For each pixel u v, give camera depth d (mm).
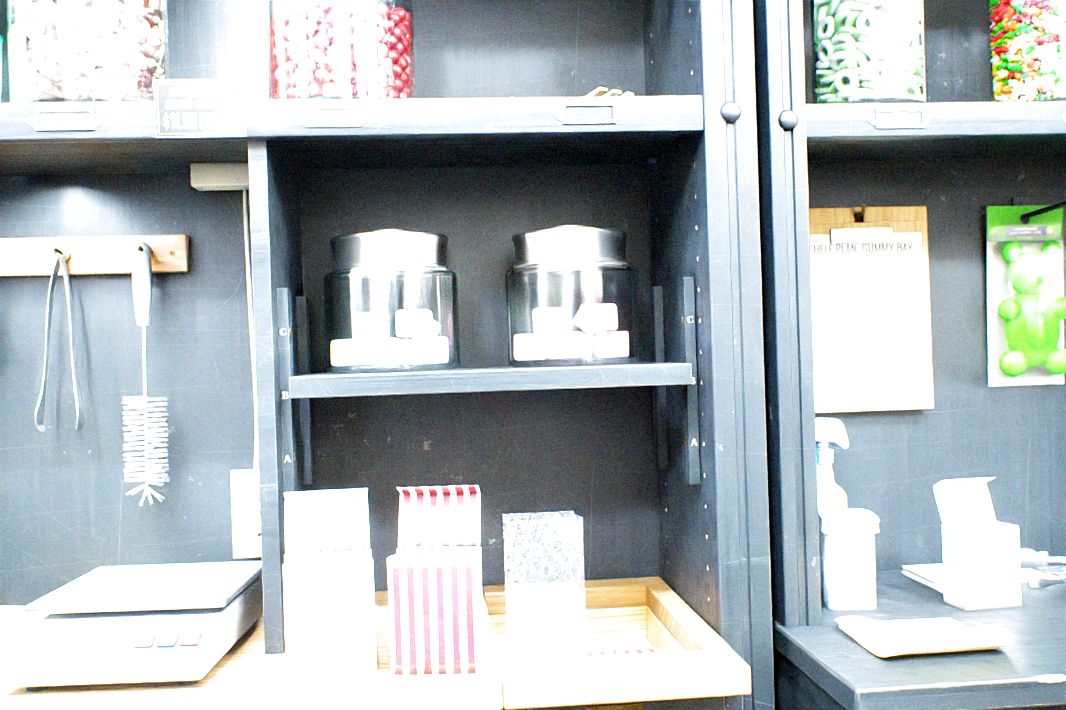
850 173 1506
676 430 1353
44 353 1406
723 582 1169
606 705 1070
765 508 1173
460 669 1054
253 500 1345
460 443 1456
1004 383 1523
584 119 1158
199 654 1037
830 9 1283
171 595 1116
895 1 1255
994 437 1526
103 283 1412
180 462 1422
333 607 1052
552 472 1468
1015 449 1529
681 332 1249
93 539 1412
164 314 1420
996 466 1526
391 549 1448
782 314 1224
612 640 1424
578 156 1398
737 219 1172
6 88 1401
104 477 1413
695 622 1223
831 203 1503
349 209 1442
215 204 1426
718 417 1168
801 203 1226
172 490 1421
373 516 1445
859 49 1259
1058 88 1288
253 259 1145
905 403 1493
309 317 1437
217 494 1426
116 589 1155
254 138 1134
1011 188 1528
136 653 1040
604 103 1158
